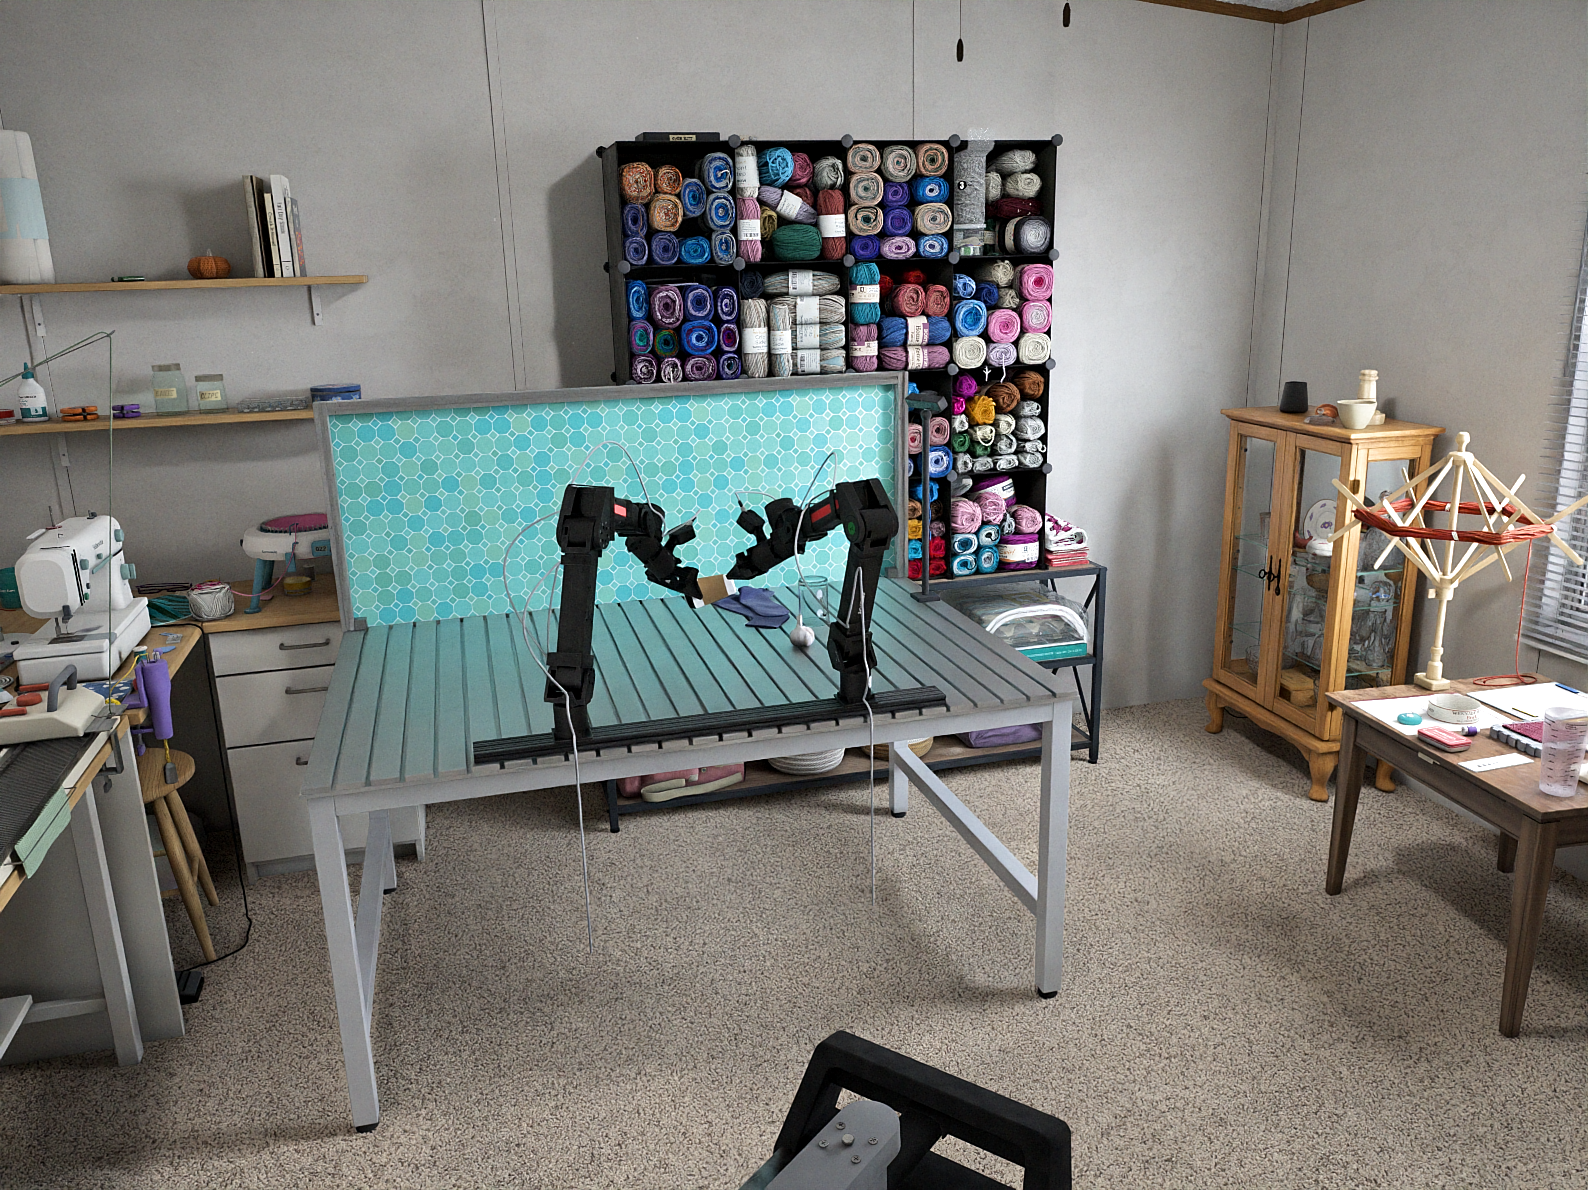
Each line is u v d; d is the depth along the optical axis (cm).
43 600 249.7
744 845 337.1
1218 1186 209.1
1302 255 383.5
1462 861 316.9
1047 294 342.7
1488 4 308.0
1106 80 371.6
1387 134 344.6
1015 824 343.9
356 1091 225.5
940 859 326.2
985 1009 259.8
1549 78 293.3
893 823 347.8
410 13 317.4
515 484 302.7
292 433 335.5
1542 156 297.1
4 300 309.5
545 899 310.5
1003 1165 215.5
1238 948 279.9
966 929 291.7
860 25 348.3
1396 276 346.5
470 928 298.4
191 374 325.2
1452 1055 241.4
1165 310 396.4
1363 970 270.4
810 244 322.3
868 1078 108.5
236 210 318.2
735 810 357.4
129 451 325.9
